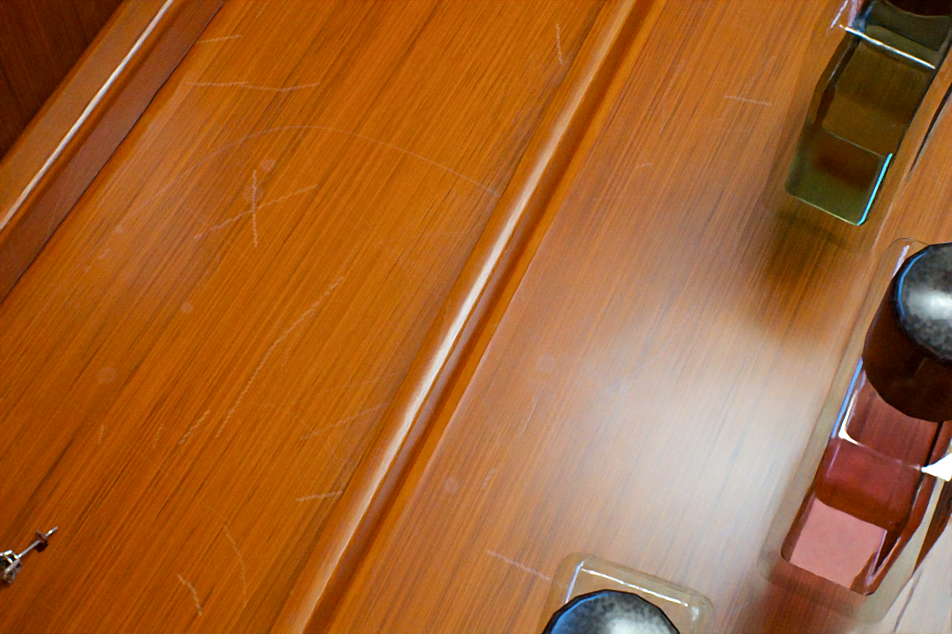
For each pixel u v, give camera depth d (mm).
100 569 396
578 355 416
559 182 435
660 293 423
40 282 428
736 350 417
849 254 429
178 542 399
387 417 386
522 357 415
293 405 415
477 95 454
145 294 427
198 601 393
